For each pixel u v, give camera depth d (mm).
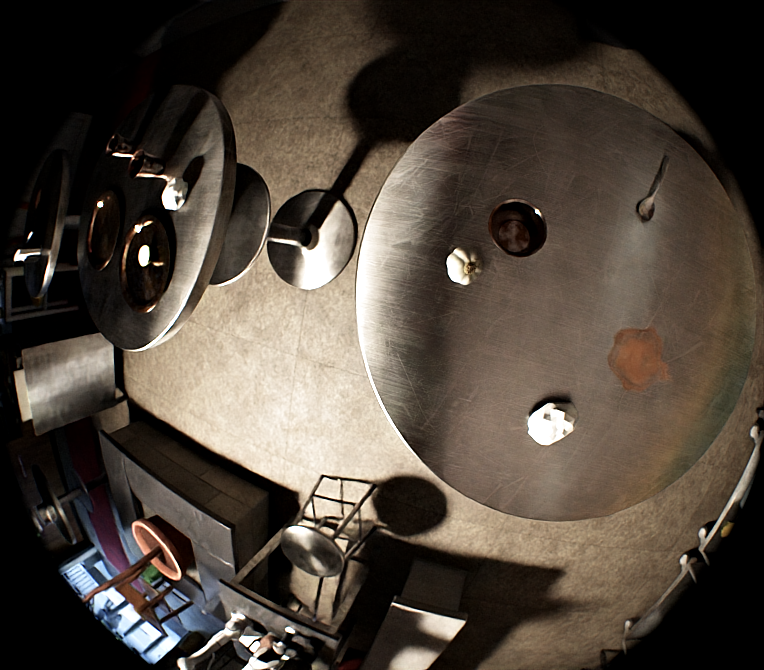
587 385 439
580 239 411
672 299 377
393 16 1245
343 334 1624
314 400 1727
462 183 445
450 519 1627
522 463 485
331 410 1709
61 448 3250
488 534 1582
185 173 580
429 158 451
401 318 503
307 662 1024
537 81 1146
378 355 522
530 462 481
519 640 1646
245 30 1485
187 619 3010
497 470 498
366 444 1685
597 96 351
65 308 2217
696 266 353
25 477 2636
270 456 1881
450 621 1227
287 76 1477
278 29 1428
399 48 1288
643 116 331
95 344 1842
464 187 445
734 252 318
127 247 659
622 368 419
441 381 501
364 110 1408
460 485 519
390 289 501
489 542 1587
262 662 935
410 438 530
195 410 2013
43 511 1358
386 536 1755
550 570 1511
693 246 349
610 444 439
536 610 1573
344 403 1681
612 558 1390
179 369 2000
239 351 1819
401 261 489
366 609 1929
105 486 2822
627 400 422
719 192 308
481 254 456
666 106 938
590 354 432
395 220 482
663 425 406
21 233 1838
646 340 401
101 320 743
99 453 2696
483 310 468
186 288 616
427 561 1697
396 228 483
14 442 2500
